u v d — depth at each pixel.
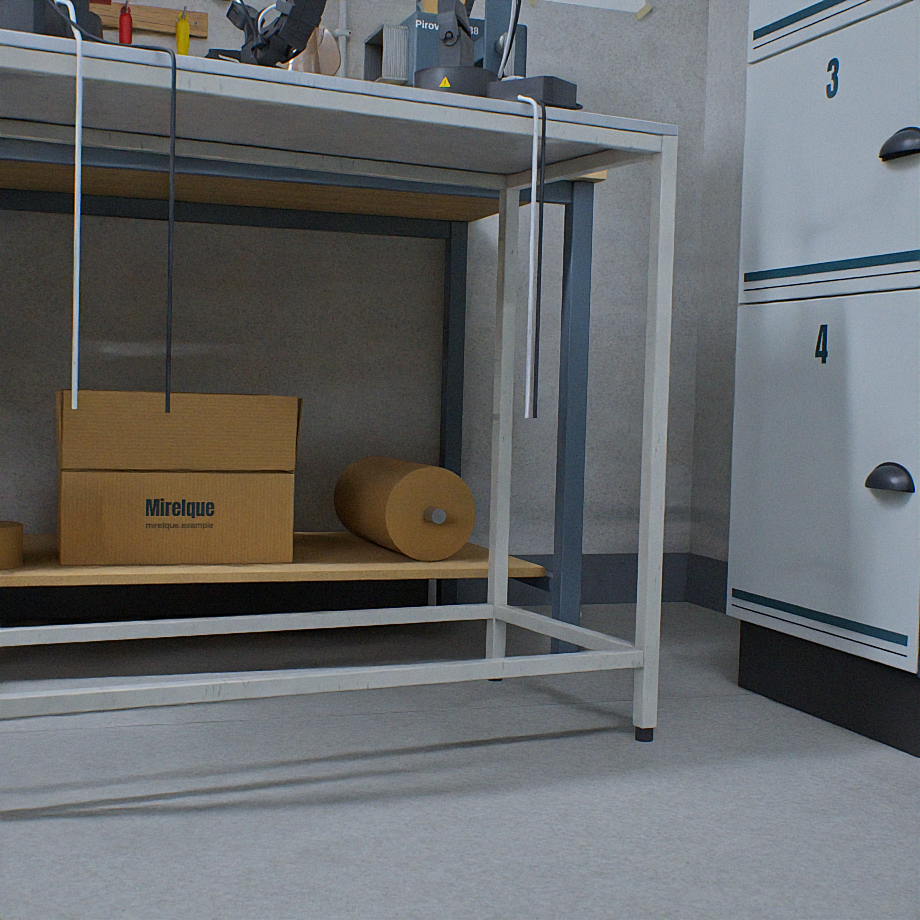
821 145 2.126
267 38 2.093
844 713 2.104
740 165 3.176
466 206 2.837
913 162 1.918
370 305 3.082
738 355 2.347
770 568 2.247
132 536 2.401
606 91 3.243
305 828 1.553
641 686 1.982
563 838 1.544
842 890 1.404
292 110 1.847
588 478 3.281
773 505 2.240
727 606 2.372
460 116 1.794
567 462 2.474
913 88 1.920
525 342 3.209
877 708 2.028
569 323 2.462
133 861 1.429
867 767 1.883
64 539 2.367
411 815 1.612
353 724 2.042
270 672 2.398
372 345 3.088
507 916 1.308
